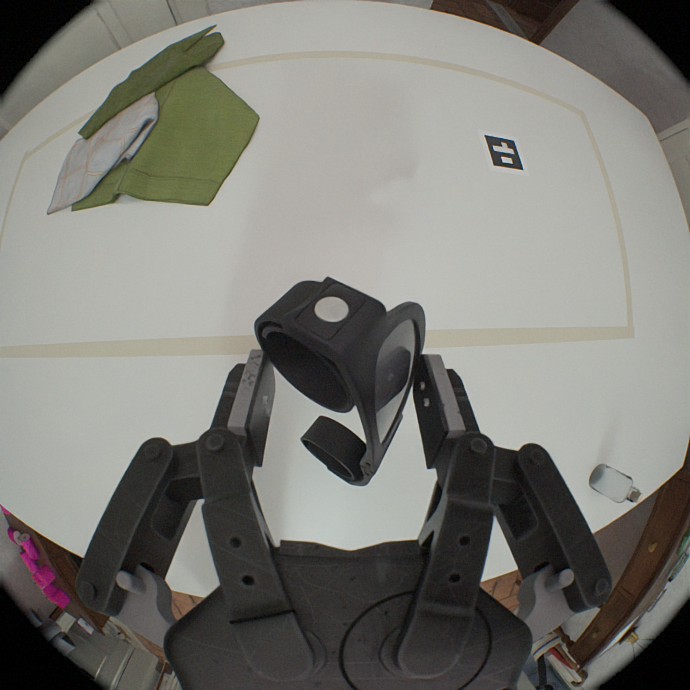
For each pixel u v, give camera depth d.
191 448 0.080
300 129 0.280
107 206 0.264
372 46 0.282
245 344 0.283
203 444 0.076
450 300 0.298
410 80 0.287
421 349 0.121
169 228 0.273
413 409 0.298
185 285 0.277
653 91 0.359
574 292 0.311
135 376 0.274
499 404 0.306
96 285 0.267
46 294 0.258
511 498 0.081
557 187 0.306
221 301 0.280
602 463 0.326
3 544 0.339
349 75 0.282
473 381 0.302
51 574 0.464
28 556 0.432
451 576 0.051
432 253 0.295
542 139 0.304
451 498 0.064
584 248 0.311
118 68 0.246
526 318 0.306
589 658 0.328
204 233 0.277
